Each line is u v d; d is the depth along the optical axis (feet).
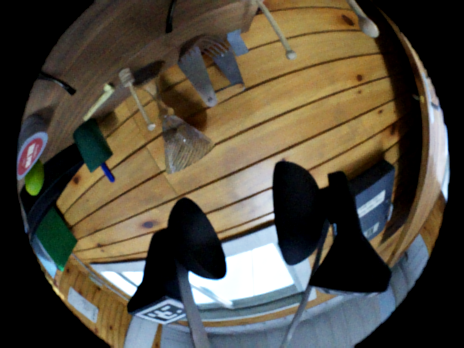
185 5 0.354
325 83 1.123
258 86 1.150
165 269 0.177
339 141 1.334
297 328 4.480
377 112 1.198
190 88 1.140
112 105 0.984
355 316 3.260
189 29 0.582
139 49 0.516
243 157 1.380
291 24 0.912
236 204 1.571
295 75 1.108
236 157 1.379
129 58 0.535
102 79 0.526
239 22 0.716
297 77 1.114
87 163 0.858
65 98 0.368
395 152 1.387
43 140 0.298
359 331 2.054
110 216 1.645
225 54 0.957
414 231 1.362
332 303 3.881
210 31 0.715
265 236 1.690
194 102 1.186
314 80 1.118
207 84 0.767
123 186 1.468
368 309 3.055
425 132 0.647
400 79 0.974
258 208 1.599
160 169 1.404
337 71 1.068
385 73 0.994
